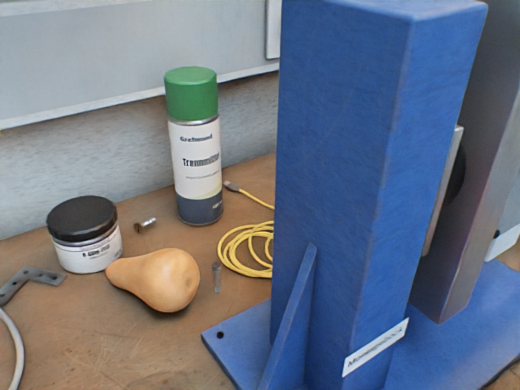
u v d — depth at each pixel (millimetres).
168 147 710
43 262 564
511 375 433
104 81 551
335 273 313
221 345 445
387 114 230
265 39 656
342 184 277
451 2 227
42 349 455
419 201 281
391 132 232
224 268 557
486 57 274
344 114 256
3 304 501
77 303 507
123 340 465
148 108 659
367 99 238
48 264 561
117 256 564
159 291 457
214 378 428
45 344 460
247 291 524
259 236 610
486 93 281
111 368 437
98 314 494
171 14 560
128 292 522
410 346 446
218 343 447
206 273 549
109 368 437
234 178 738
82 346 458
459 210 324
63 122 598
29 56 491
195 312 497
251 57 657
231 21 611
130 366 439
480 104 286
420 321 472
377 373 380
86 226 519
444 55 225
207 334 457
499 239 459
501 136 281
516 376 432
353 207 275
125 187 699
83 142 627
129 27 538
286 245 357
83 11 501
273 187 715
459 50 230
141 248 588
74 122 607
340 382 354
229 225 631
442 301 365
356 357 338
